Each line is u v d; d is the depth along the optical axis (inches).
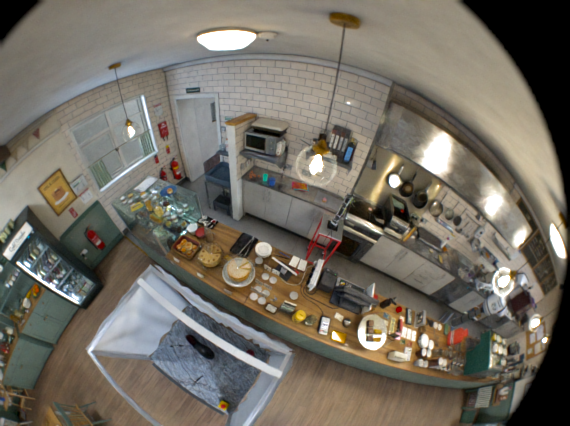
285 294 61.77
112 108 70.73
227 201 130.72
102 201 93.02
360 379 64.22
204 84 81.93
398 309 52.70
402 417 40.63
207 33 18.39
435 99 26.57
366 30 9.00
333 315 56.25
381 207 91.32
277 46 35.89
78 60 9.43
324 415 54.20
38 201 49.31
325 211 93.47
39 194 48.76
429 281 78.77
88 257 94.64
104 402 47.87
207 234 70.60
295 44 29.67
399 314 53.50
